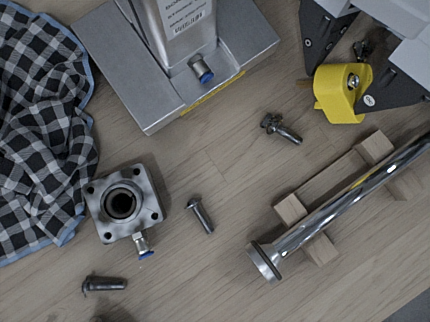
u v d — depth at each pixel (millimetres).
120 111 334
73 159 299
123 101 309
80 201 313
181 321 317
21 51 324
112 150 330
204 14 253
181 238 324
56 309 317
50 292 319
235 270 321
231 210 326
